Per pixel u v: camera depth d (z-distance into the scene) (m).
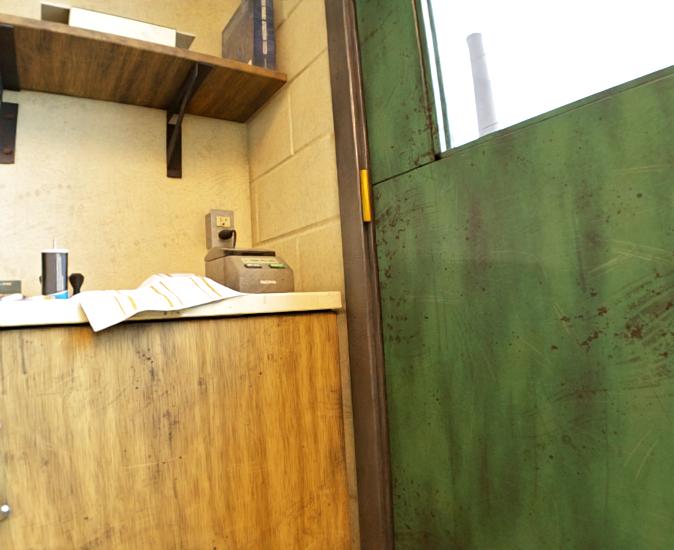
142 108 1.018
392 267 0.678
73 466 0.525
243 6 0.992
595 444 0.414
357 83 0.737
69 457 0.524
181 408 0.610
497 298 0.517
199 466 0.614
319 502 0.716
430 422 0.612
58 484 0.513
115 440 0.557
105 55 0.776
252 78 0.914
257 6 0.948
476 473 0.542
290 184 0.962
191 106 1.029
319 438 0.728
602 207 0.408
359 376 0.729
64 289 0.721
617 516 0.390
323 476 0.725
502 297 0.511
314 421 0.726
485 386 0.532
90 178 0.943
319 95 0.852
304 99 0.903
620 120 0.387
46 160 0.894
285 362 0.707
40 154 0.888
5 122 0.846
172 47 0.799
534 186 0.471
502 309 0.511
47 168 0.895
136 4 1.023
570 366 0.439
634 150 0.379
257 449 0.666
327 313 0.760
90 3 0.960
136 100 0.973
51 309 0.519
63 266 0.723
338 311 0.812
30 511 0.491
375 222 0.712
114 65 0.815
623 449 0.390
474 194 0.542
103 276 0.943
